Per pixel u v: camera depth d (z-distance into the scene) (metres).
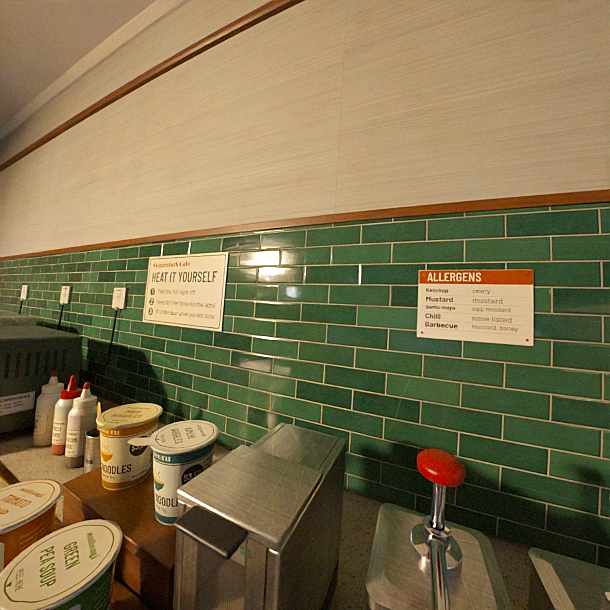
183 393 0.763
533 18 0.481
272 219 0.698
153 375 0.828
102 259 1.031
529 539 0.405
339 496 0.328
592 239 0.411
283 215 0.684
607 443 0.378
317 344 0.599
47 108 1.548
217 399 0.707
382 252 0.557
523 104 0.478
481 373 0.461
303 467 0.264
